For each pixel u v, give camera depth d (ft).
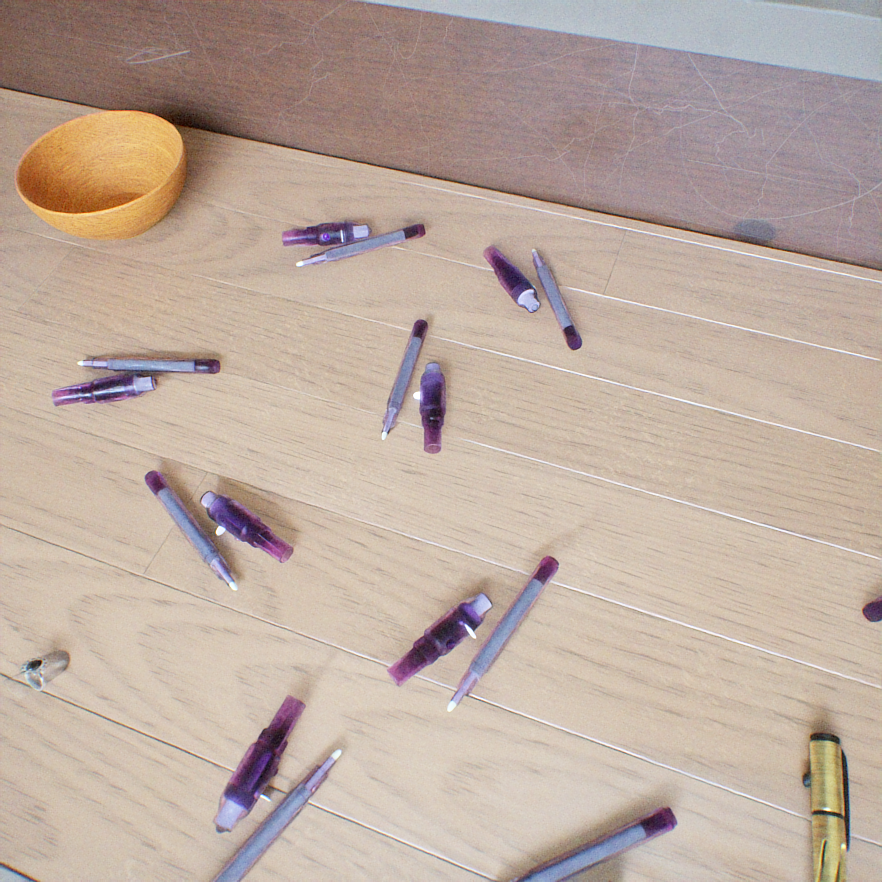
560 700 1.292
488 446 1.581
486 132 1.917
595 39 1.644
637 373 1.670
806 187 1.735
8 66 2.327
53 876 1.175
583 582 1.407
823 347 1.693
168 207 1.879
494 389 1.661
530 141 1.893
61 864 1.184
